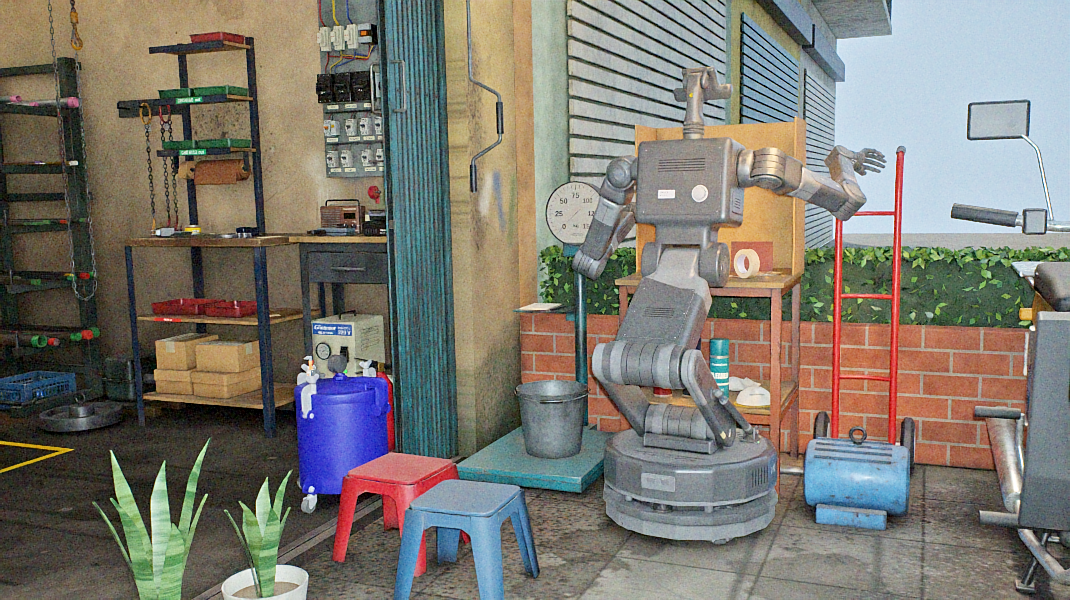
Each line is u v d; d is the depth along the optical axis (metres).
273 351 4.518
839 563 2.573
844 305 3.625
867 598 2.356
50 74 4.834
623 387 2.706
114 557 2.732
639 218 2.790
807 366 3.565
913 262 3.488
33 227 4.539
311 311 4.269
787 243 3.479
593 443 3.555
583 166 4.573
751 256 3.116
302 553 2.726
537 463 3.313
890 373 3.270
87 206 4.427
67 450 3.897
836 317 3.312
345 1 4.104
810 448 2.917
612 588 2.442
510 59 3.831
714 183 2.679
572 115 4.462
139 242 4.149
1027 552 2.627
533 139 4.077
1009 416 2.303
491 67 3.668
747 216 3.523
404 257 3.257
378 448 3.137
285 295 4.450
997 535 2.755
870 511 2.828
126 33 4.613
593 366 2.579
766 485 2.724
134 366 4.253
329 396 3.032
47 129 4.890
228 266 4.557
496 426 3.809
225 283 4.577
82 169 4.781
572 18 4.473
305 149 4.303
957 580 2.452
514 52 3.865
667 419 2.823
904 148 3.266
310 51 4.227
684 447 2.777
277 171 4.377
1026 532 2.280
